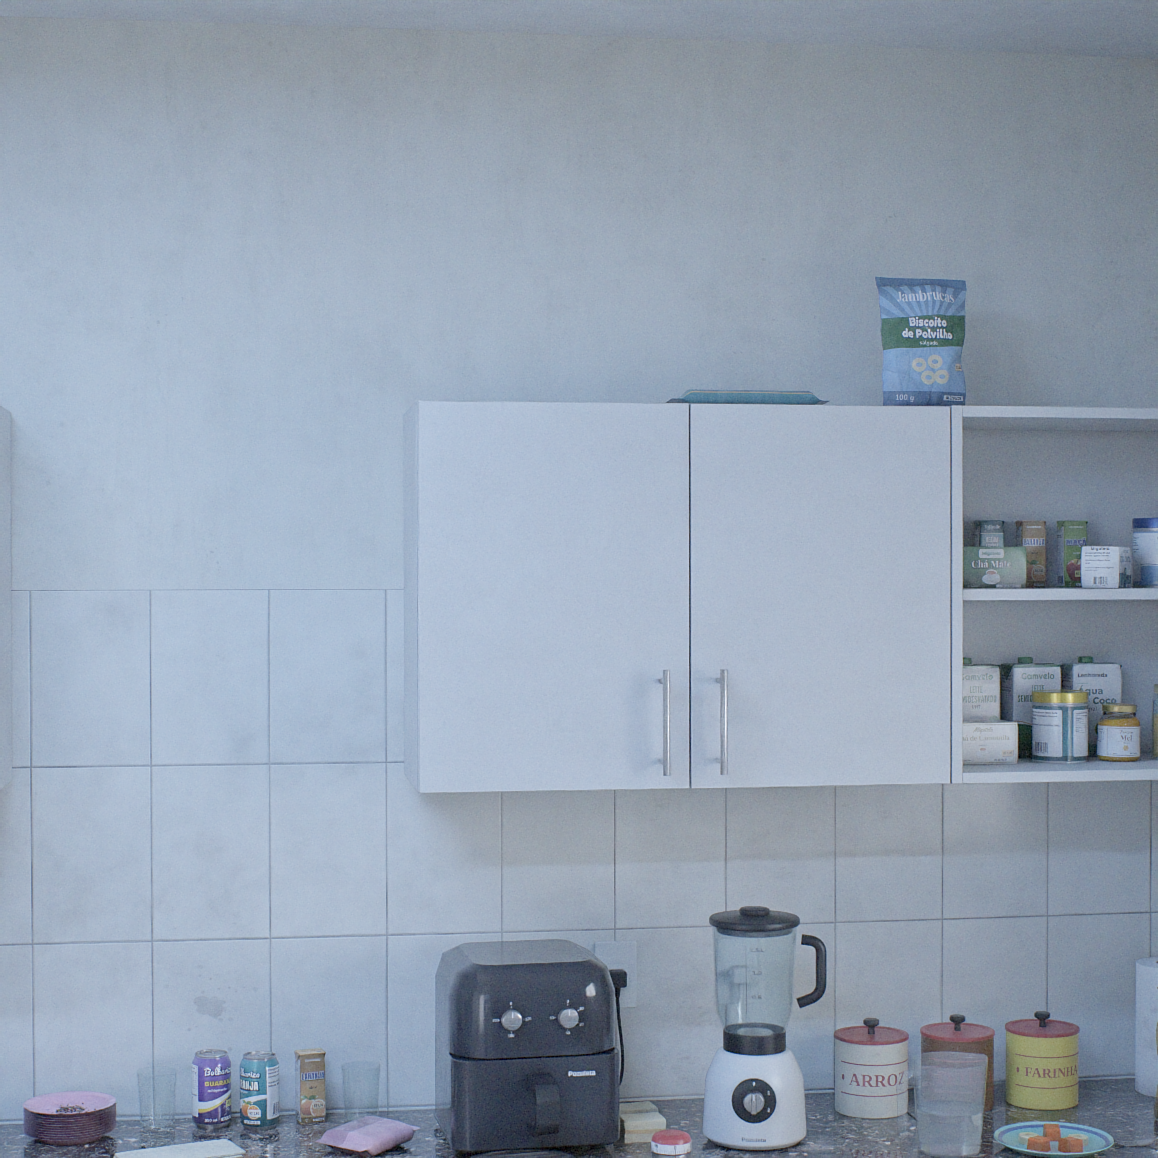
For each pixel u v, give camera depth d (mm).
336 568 3586
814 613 3373
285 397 3570
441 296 3610
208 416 3551
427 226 3605
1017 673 3668
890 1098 3525
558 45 3638
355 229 3586
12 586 3503
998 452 3731
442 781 3283
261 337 3563
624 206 3657
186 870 3551
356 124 3585
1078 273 3786
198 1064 3458
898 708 3395
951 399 3581
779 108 3699
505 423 3294
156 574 3540
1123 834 3806
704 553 3345
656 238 3666
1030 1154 3262
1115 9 3468
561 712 3311
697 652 3344
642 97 3661
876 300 3728
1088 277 3789
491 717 3294
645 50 3661
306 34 3571
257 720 3567
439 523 3280
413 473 3359
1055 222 3778
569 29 3606
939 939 3754
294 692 3576
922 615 3401
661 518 3334
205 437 3550
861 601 3385
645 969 3673
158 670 3541
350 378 3587
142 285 3532
